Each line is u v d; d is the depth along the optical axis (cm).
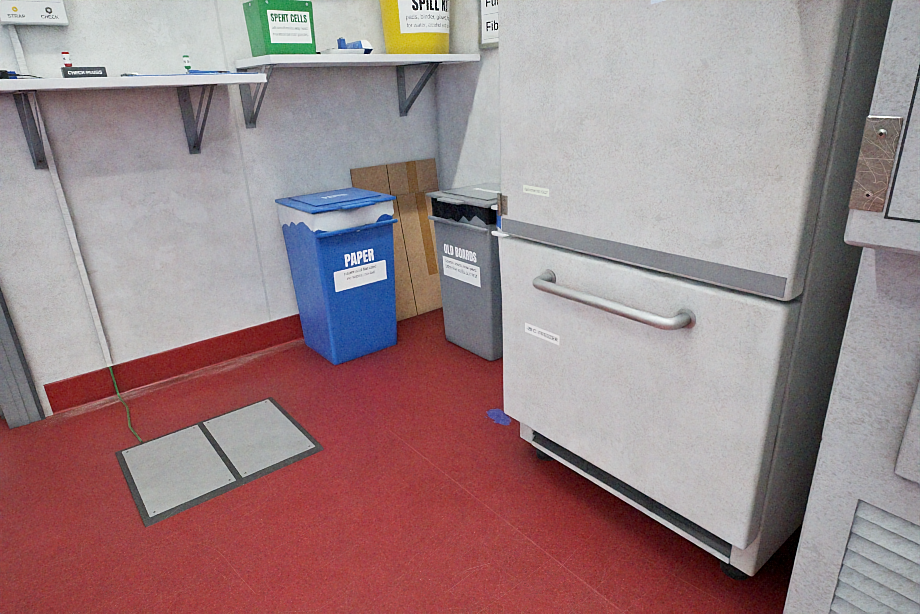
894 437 60.9
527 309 123.0
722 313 88.1
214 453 153.0
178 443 158.1
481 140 218.7
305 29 171.8
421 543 120.7
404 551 118.8
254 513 131.4
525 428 143.8
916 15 45.2
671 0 81.9
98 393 182.8
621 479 114.1
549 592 107.9
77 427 169.1
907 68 46.5
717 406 92.9
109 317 179.5
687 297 92.1
